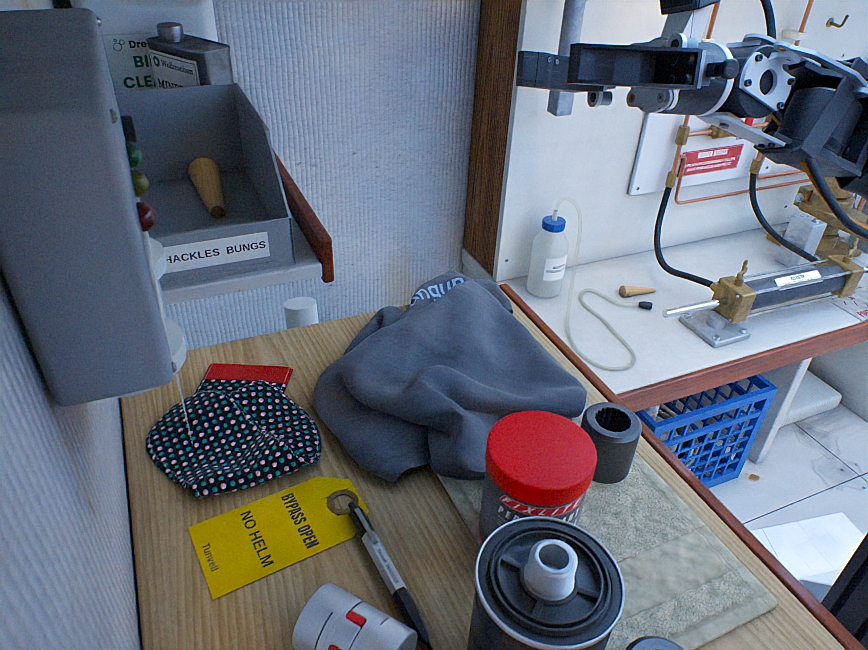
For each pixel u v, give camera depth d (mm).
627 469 556
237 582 474
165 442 576
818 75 555
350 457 578
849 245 1577
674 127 1349
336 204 1340
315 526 516
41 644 235
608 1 1148
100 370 329
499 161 1286
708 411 1354
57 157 269
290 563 489
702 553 505
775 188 1605
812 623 467
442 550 504
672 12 518
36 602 240
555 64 525
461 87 1310
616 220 1447
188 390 641
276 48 1132
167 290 693
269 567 485
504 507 454
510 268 1398
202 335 1381
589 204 1389
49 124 261
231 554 493
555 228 1279
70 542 312
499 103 1241
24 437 273
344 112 1242
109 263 301
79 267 297
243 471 540
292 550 498
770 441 1581
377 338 643
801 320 1330
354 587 476
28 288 292
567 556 344
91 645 308
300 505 532
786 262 1503
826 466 1622
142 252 308
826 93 547
